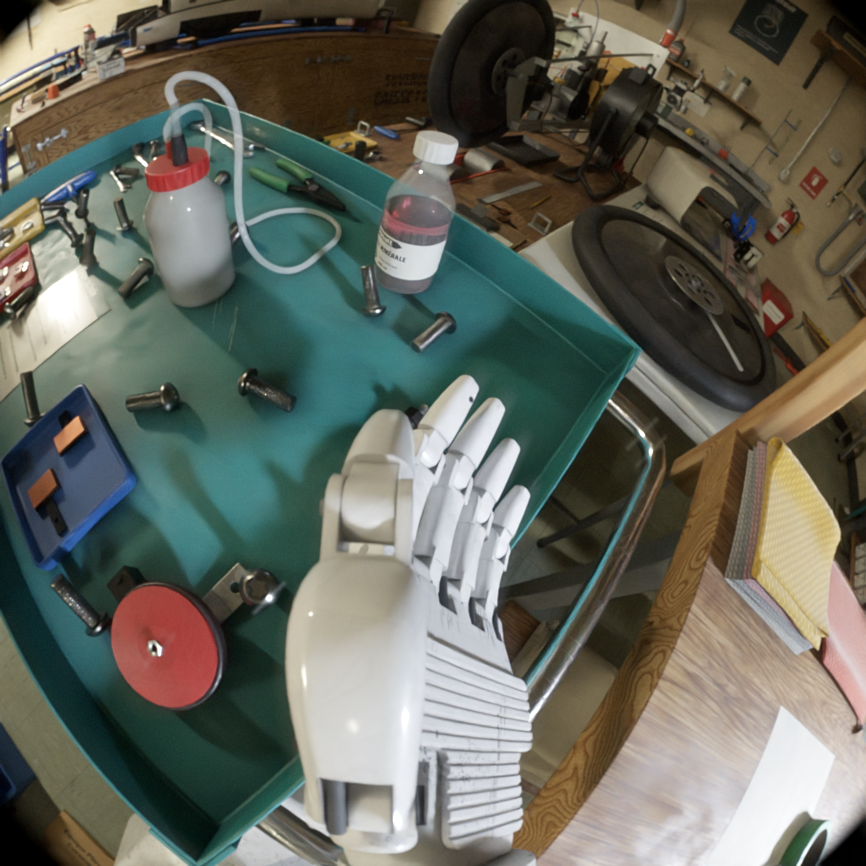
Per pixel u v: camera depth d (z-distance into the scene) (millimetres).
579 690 581
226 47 908
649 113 788
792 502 241
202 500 207
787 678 189
